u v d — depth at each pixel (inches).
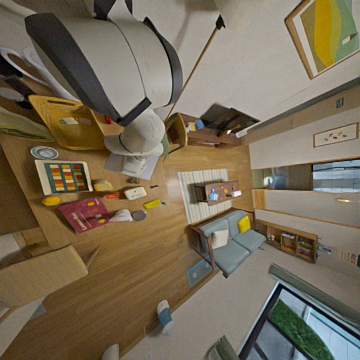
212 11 20.40
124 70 5.45
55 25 4.04
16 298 25.84
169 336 57.48
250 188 122.15
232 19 16.64
